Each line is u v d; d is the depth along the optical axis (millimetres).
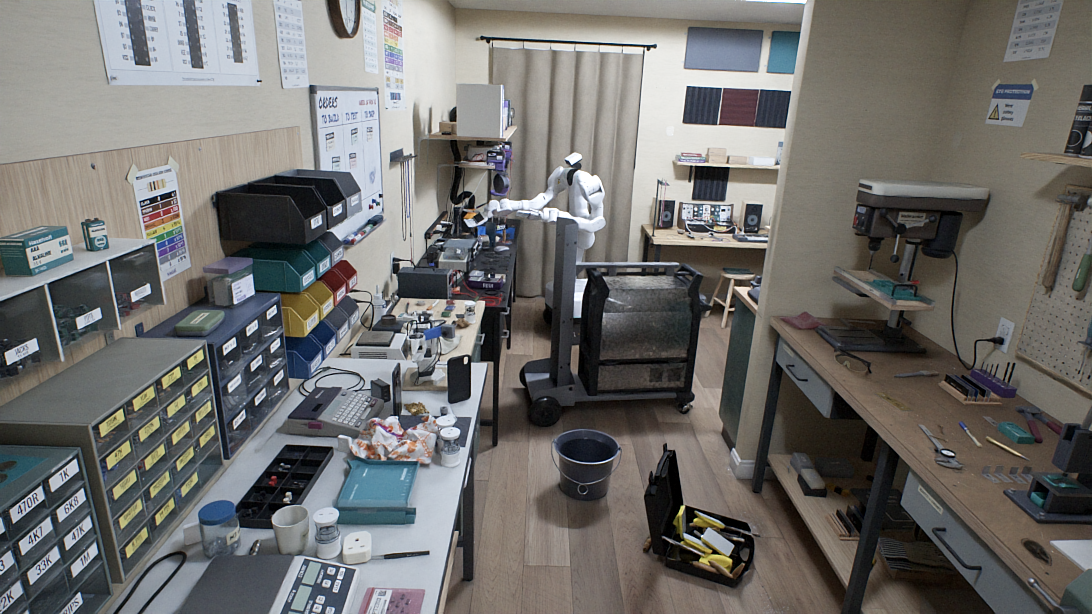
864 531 2050
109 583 889
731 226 5384
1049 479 1517
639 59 5159
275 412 1822
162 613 1122
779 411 3096
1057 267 2007
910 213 2348
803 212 2776
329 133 2183
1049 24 2104
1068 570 1331
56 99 970
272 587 1101
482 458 3276
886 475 1959
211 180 1411
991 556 1461
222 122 1474
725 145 5499
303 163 1985
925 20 2529
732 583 2467
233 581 1110
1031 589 1327
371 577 1226
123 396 915
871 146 2687
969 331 2437
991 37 2377
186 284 1326
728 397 3473
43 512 769
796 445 3159
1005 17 2308
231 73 1506
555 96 5264
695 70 5297
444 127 3909
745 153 5524
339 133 2295
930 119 2654
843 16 2520
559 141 5386
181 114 1306
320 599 1111
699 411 3878
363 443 1625
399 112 3282
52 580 810
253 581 1112
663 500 2761
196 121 1363
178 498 1104
